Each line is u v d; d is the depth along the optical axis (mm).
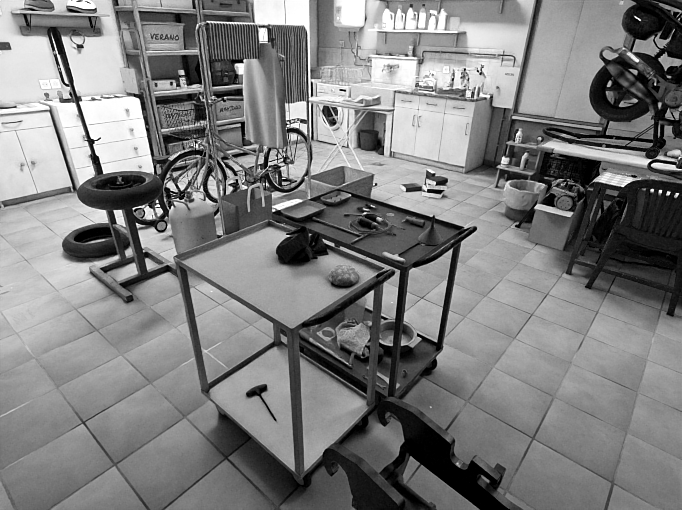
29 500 1488
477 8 4868
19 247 3176
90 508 1468
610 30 3839
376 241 1650
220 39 2589
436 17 5210
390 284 2827
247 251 1551
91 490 1525
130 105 4272
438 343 2038
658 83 2895
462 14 4999
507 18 4704
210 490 1535
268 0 5095
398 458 1310
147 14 4546
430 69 5492
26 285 2715
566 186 3215
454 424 1819
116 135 4263
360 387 1997
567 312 2581
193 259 1488
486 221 3822
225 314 2486
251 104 3092
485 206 4158
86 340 2252
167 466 1615
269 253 1541
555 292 2781
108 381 1995
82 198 2334
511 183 3912
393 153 5715
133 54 4347
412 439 1292
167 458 1645
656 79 2850
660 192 2378
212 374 2051
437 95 4944
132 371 2057
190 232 2799
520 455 1692
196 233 2815
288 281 1372
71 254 3006
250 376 1876
